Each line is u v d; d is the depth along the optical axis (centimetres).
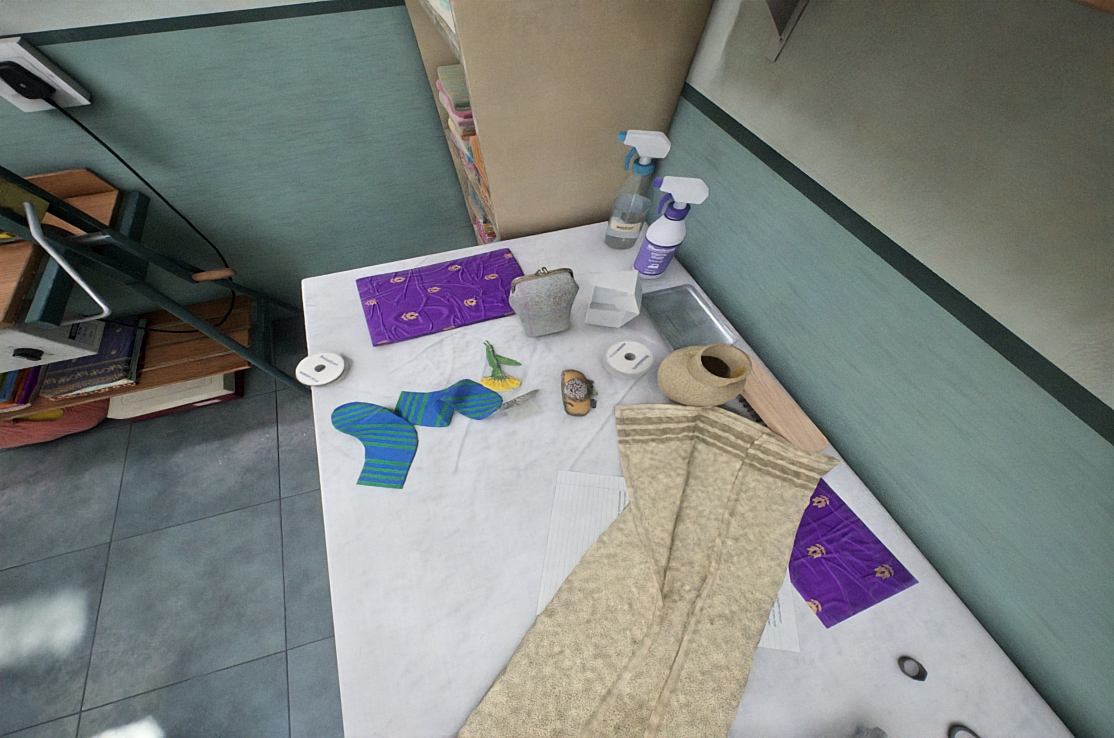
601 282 49.2
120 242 73.6
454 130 83.0
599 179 62.7
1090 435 26.4
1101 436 25.9
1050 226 24.4
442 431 50.0
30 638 102.1
